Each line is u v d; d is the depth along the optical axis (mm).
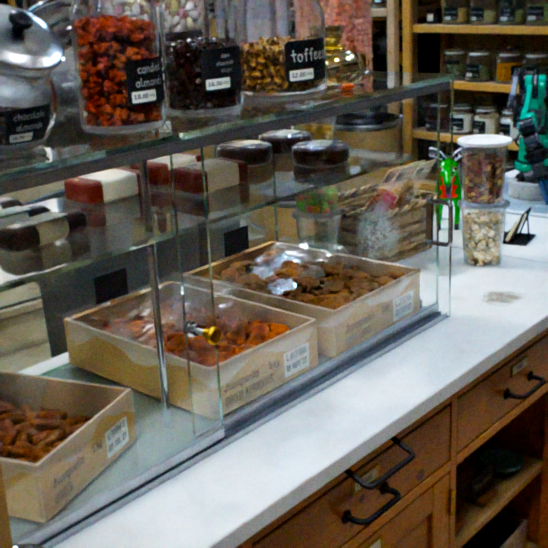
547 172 2103
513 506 2177
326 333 1571
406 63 4482
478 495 1924
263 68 1354
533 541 2171
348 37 1625
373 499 1424
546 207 2468
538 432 2075
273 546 1240
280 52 1349
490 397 1686
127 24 1110
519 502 2162
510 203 2527
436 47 4723
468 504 1929
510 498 1965
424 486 1545
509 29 4034
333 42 1510
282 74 1356
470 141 2002
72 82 1330
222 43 1233
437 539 1617
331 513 1338
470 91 4632
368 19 1651
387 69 5032
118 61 1125
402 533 1515
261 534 1213
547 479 2070
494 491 1949
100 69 1120
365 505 1408
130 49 1120
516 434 2115
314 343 1530
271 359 1451
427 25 4365
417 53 4619
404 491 1496
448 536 1649
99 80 1128
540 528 2119
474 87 4248
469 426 1639
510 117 4267
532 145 2102
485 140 2005
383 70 5055
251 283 1726
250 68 1367
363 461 1379
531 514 2149
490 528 2161
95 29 1109
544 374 1864
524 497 2149
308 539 1303
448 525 1641
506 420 1756
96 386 1321
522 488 2007
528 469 2051
